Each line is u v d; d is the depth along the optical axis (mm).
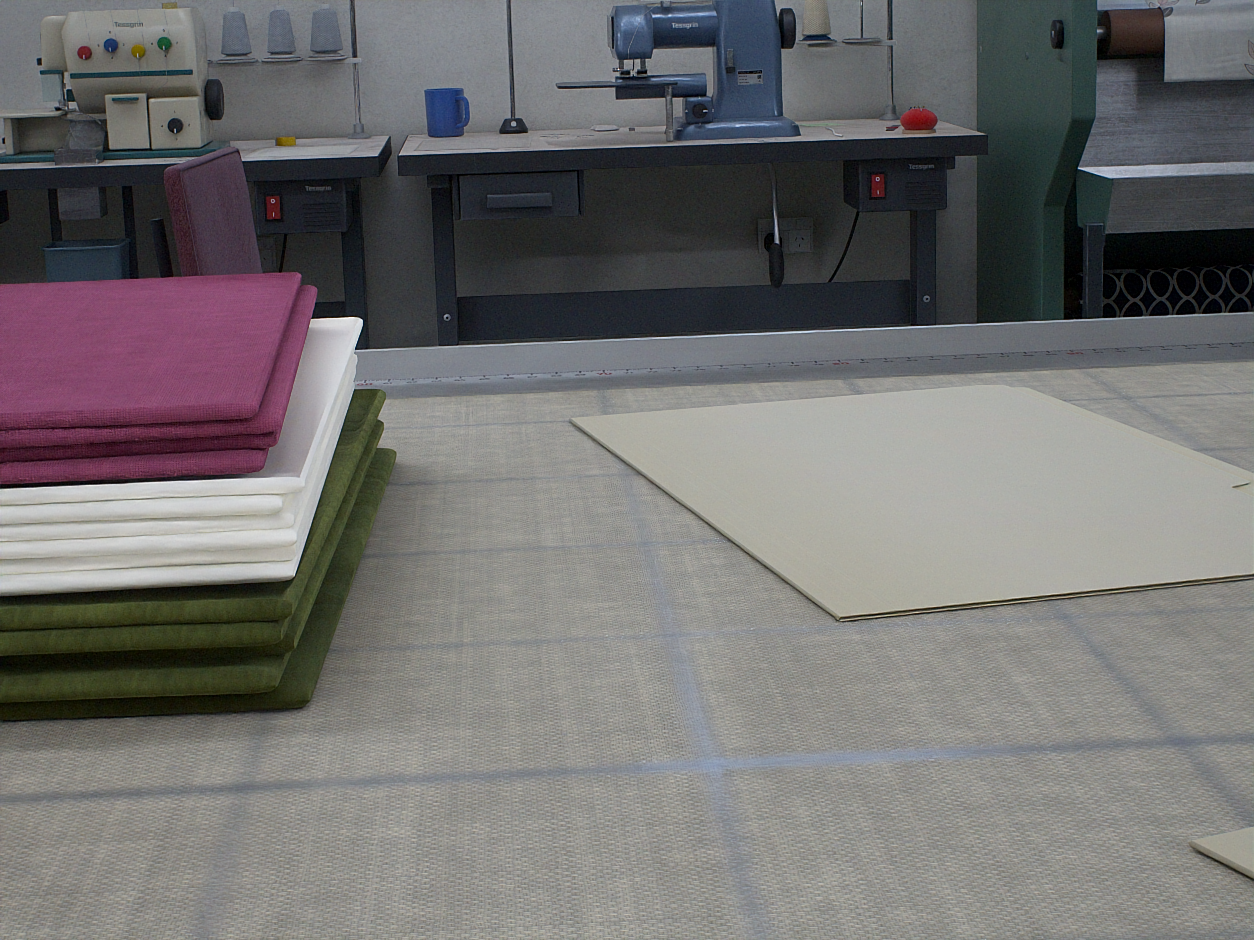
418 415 909
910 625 596
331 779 493
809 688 546
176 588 556
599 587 643
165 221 4869
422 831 461
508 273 4934
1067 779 479
